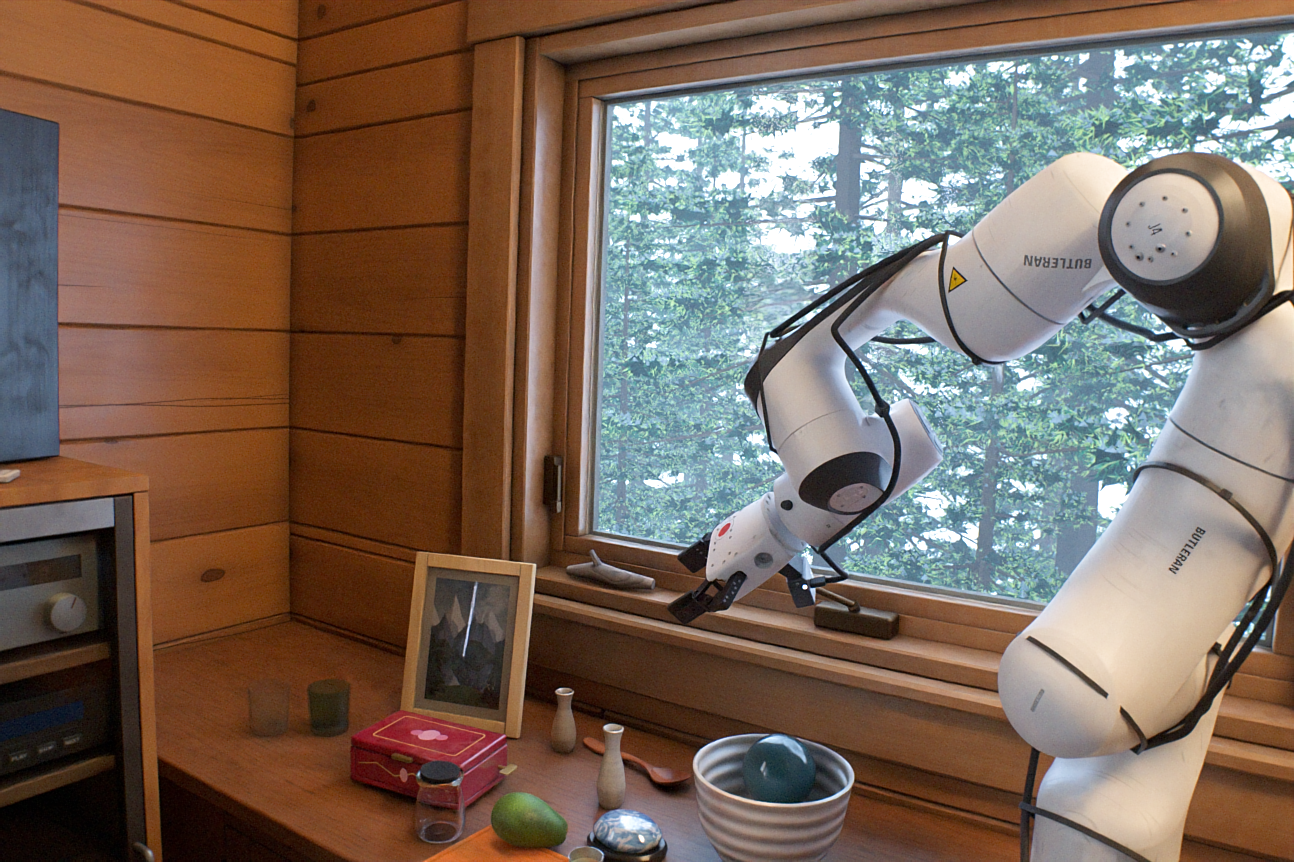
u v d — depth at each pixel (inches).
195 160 62.20
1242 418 23.00
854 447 34.11
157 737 48.99
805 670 46.63
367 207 64.51
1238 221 21.42
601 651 54.41
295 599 71.25
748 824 36.34
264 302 67.81
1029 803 28.83
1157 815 26.26
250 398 67.45
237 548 67.40
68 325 56.07
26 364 43.28
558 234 58.86
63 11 53.87
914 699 43.62
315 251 67.79
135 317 59.54
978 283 28.53
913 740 44.44
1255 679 39.24
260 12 65.25
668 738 53.04
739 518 42.08
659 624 51.99
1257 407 22.75
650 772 47.32
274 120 67.17
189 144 61.71
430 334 61.74
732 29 50.12
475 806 43.74
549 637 56.51
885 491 35.16
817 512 38.27
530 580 52.54
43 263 43.78
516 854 39.45
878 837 42.12
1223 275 21.82
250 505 68.12
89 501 39.64
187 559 64.01
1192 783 26.74
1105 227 23.67
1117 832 26.18
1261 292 21.93
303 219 68.43
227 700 54.72
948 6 45.00
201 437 64.33
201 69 61.90
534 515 58.99
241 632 68.10
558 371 59.40
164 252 60.87
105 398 58.26
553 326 59.17
